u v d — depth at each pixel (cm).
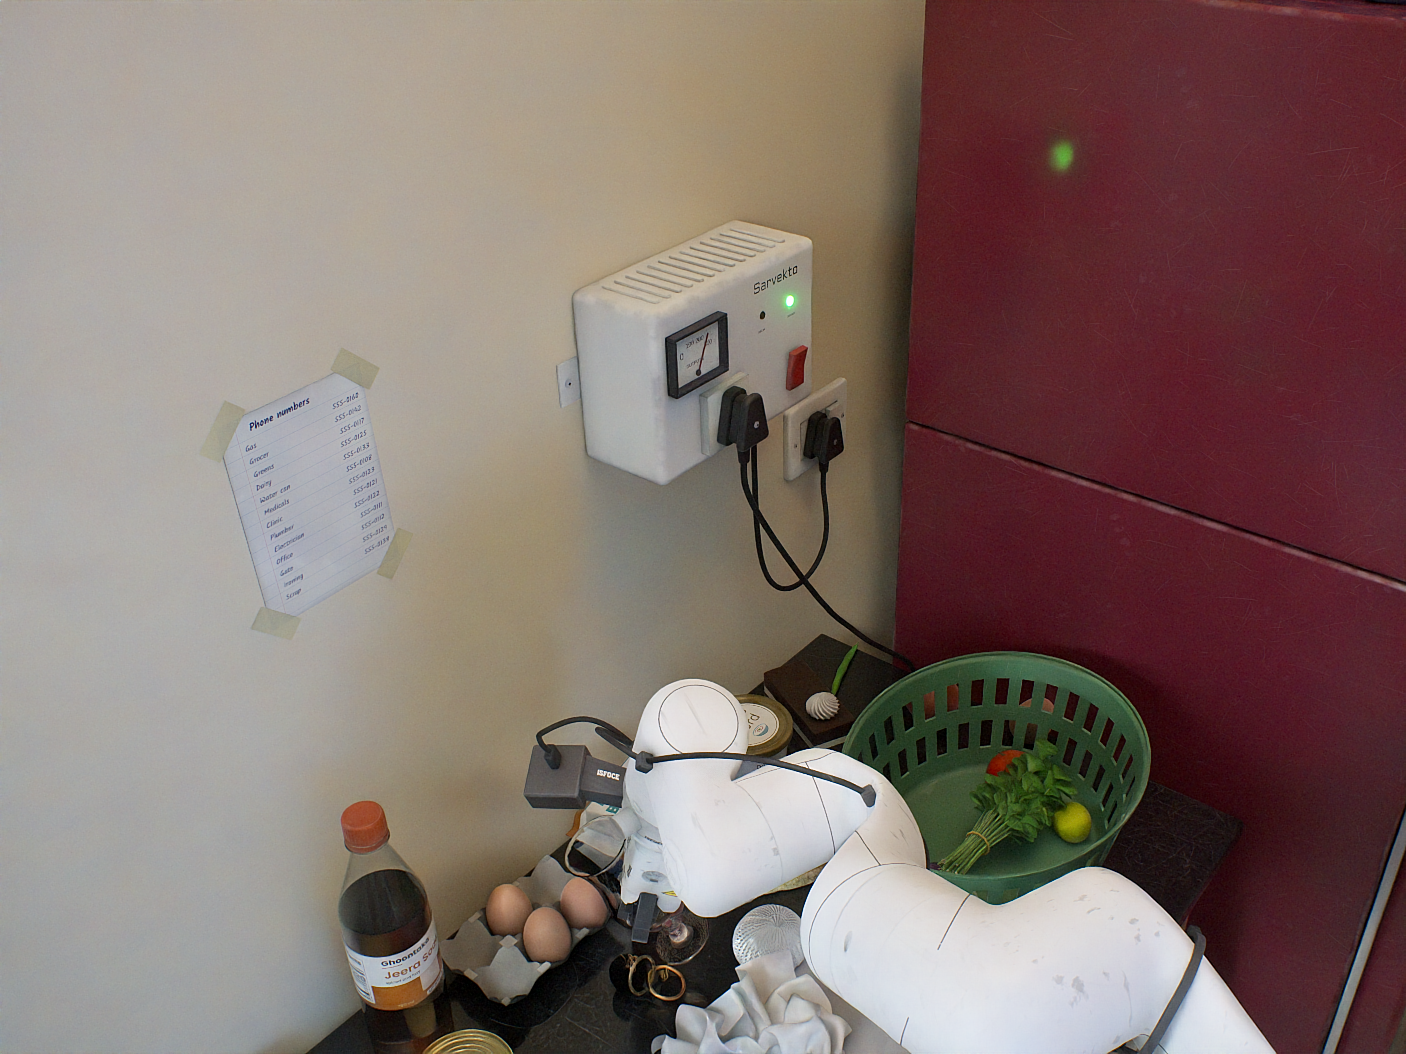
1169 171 119.3
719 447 117.4
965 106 129.6
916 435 151.3
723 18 115.5
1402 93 104.4
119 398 83.5
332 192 90.7
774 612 155.3
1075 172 125.2
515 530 116.1
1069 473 140.9
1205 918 154.4
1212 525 132.0
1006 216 131.9
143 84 78.2
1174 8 112.9
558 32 101.6
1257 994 154.2
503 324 107.1
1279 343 119.6
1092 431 136.1
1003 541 149.8
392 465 102.8
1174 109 116.6
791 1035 110.7
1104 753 134.8
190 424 88.0
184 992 103.5
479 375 106.8
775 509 148.1
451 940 123.2
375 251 95.1
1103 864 131.5
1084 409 135.6
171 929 100.5
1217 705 140.6
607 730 95.6
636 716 140.0
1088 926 65.1
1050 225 129.2
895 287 152.8
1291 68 108.9
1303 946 146.9
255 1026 110.9
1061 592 147.6
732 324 114.7
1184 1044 65.1
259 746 101.5
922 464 152.5
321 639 102.9
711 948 124.4
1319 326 116.6
